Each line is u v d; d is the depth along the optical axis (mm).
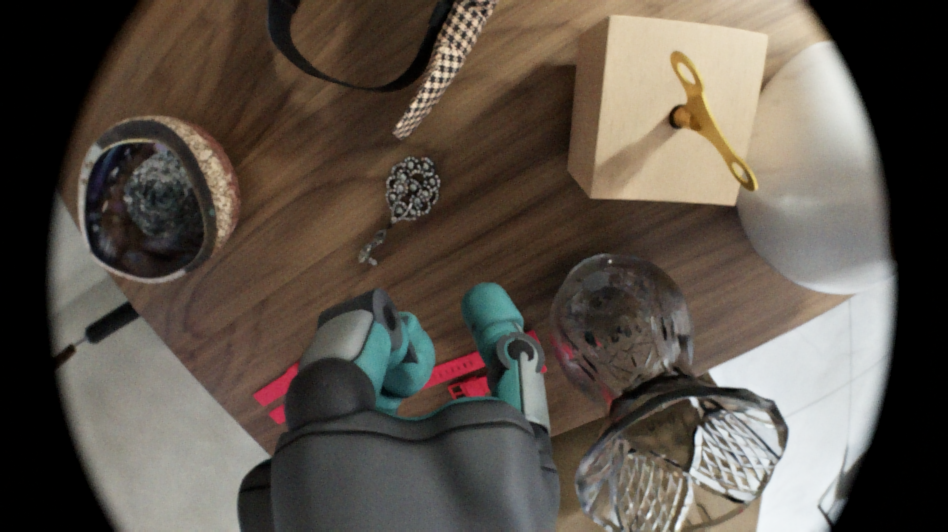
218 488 1039
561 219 250
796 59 162
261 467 110
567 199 244
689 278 261
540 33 205
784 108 160
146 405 951
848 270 160
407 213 254
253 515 101
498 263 267
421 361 155
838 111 138
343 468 84
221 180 210
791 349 1399
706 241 249
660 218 245
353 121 232
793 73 159
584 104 179
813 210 157
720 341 281
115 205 243
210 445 1077
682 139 153
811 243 165
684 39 137
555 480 124
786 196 165
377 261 273
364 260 258
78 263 677
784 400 1511
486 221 254
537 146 231
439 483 92
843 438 1603
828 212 151
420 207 251
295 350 314
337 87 224
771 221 178
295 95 227
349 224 262
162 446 944
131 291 303
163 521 853
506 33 206
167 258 253
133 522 776
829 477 1732
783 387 1482
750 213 190
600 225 250
